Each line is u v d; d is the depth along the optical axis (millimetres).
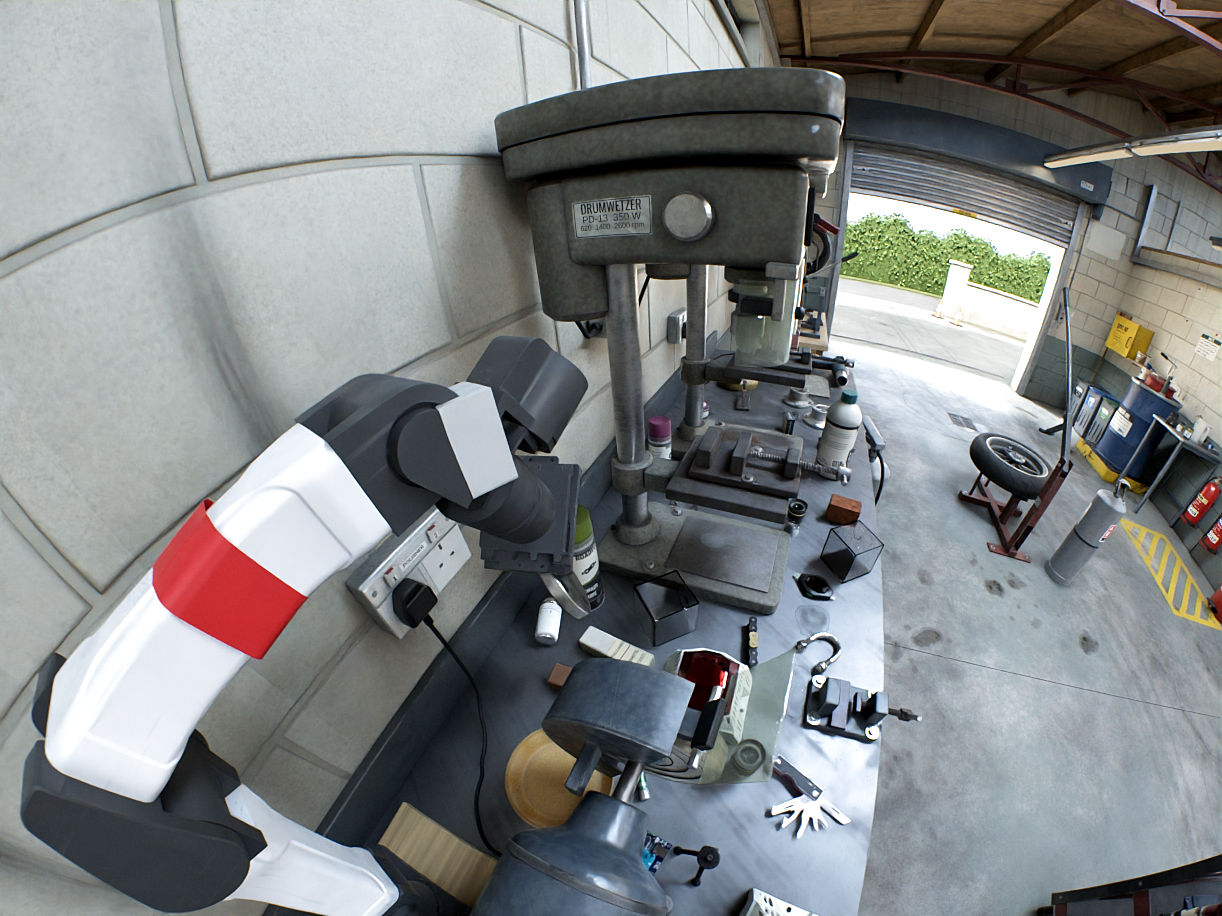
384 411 142
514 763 484
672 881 382
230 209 156
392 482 158
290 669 315
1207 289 1111
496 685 590
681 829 429
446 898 343
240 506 116
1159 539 1777
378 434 144
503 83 312
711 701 280
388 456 155
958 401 3449
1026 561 1786
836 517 809
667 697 286
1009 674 1334
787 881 367
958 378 4004
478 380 215
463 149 320
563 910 197
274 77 122
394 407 146
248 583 119
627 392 565
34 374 75
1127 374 2426
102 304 103
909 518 2125
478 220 389
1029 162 1898
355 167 230
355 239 265
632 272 450
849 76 2326
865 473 950
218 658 114
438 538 445
